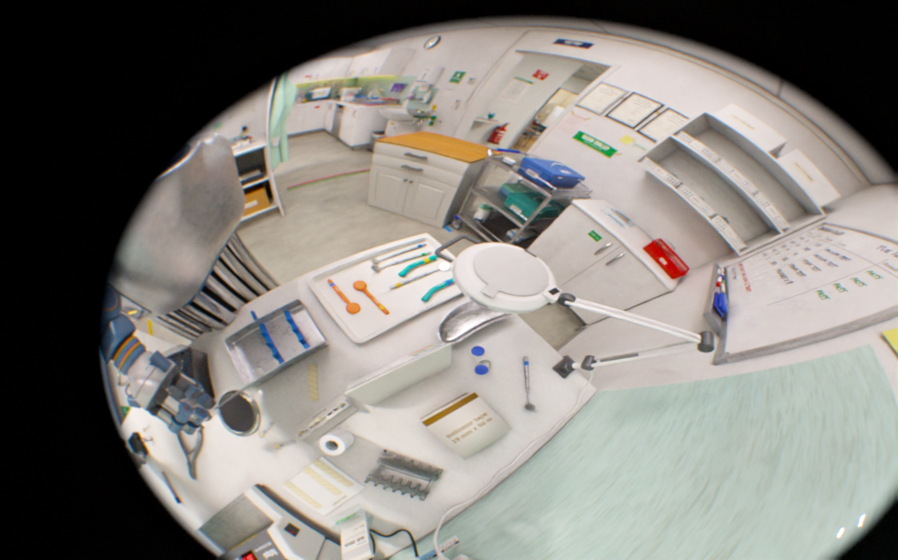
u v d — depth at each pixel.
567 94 2.873
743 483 0.135
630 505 0.202
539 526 0.231
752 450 0.168
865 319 0.124
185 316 0.140
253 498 0.124
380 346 0.417
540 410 0.517
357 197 1.405
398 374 0.333
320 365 0.346
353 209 1.357
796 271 0.376
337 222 1.262
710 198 0.879
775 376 0.237
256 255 0.886
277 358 0.295
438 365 0.416
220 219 0.118
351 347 0.388
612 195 1.250
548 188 1.067
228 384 0.224
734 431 0.215
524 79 0.781
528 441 0.473
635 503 0.202
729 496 0.131
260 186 0.705
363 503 0.266
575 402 0.567
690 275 1.213
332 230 1.228
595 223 1.126
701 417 0.285
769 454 0.144
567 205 1.505
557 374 0.575
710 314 0.448
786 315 0.310
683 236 1.187
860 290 0.151
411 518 0.289
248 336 0.278
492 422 0.397
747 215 0.808
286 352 0.317
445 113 1.117
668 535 0.125
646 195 1.118
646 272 1.167
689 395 0.355
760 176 0.564
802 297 0.299
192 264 0.098
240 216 0.170
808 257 0.360
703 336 0.296
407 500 0.309
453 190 1.263
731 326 0.444
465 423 0.375
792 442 0.132
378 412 0.367
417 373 0.382
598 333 1.320
